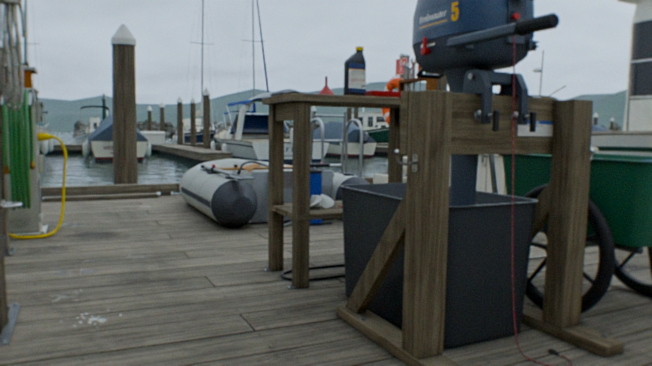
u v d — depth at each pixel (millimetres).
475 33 1483
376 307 2002
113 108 5531
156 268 2643
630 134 5024
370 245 2011
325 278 2485
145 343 1702
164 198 5394
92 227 3733
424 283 1499
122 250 3028
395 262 1858
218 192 3695
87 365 1530
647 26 5278
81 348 1648
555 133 1763
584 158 1727
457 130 1609
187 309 2043
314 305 2114
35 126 3381
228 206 3598
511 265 1749
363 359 1607
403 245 1673
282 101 2334
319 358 1611
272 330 1840
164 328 1837
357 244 2105
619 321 1931
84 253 2937
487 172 4591
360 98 2362
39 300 2107
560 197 1752
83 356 1591
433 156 1472
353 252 2141
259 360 1591
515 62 1650
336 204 2649
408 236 1544
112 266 2665
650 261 2224
